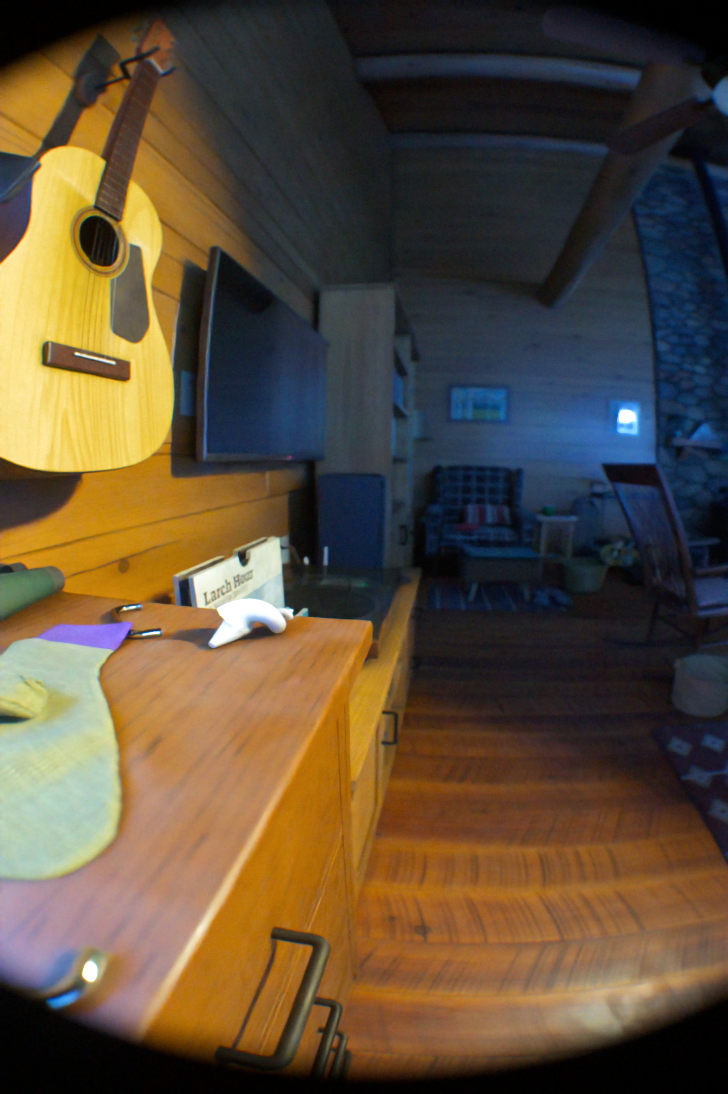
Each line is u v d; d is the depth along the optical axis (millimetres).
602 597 3195
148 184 657
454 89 2439
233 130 875
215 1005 100
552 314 4008
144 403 583
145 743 194
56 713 203
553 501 4346
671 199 3434
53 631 318
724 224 3065
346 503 1634
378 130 2965
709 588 1918
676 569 1806
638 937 548
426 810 1112
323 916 298
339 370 1870
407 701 1785
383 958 580
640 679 1867
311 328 1562
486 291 4055
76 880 97
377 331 1819
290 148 1279
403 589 1591
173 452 962
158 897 99
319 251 1833
